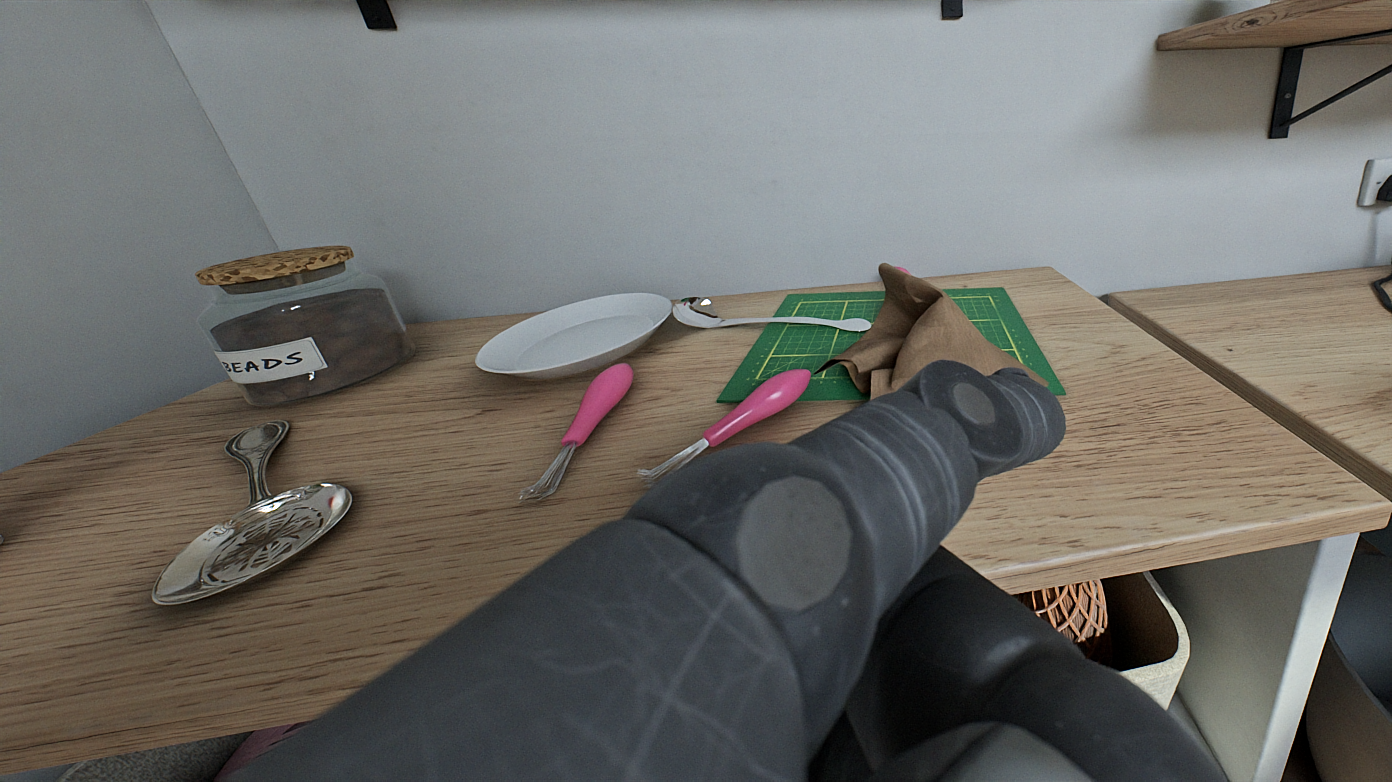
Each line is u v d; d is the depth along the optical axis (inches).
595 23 15.56
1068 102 18.66
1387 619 20.38
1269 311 18.09
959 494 2.27
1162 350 12.53
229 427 11.03
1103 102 18.87
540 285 17.94
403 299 17.39
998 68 17.87
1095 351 12.64
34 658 6.10
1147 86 18.92
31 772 9.40
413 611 6.48
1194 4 18.17
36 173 11.67
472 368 13.34
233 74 14.61
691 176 17.49
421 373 13.19
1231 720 10.84
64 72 12.27
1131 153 19.73
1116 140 19.45
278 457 9.87
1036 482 8.24
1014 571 6.70
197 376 14.05
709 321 15.66
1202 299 19.51
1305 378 13.60
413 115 15.63
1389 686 20.88
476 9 14.98
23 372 11.18
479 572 7.02
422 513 8.19
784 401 10.27
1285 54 19.11
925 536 1.98
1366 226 22.64
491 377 12.78
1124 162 19.81
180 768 10.62
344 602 6.66
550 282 17.96
